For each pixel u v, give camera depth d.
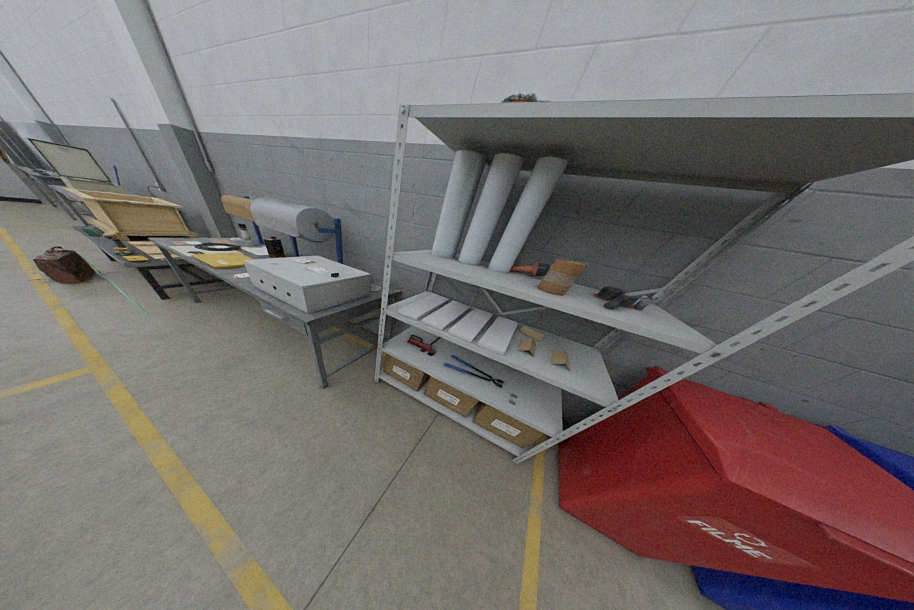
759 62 0.519
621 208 0.765
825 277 0.627
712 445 0.528
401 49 0.843
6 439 0.841
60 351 1.241
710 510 0.548
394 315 0.992
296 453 0.976
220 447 0.944
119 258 1.652
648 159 0.576
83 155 2.731
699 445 0.553
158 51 1.477
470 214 1.032
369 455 1.023
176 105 1.645
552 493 1.012
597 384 0.760
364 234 1.436
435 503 0.897
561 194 0.827
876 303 0.607
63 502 0.719
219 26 1.185
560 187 0.818
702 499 0.541
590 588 0.753
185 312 1.785
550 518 0.920
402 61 0.861
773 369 0.782
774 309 0.707
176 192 2.603
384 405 1.295
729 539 0.569
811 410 0.787
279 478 0.881
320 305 1.002
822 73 0.490
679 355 0.903
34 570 0.596
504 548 0.808
